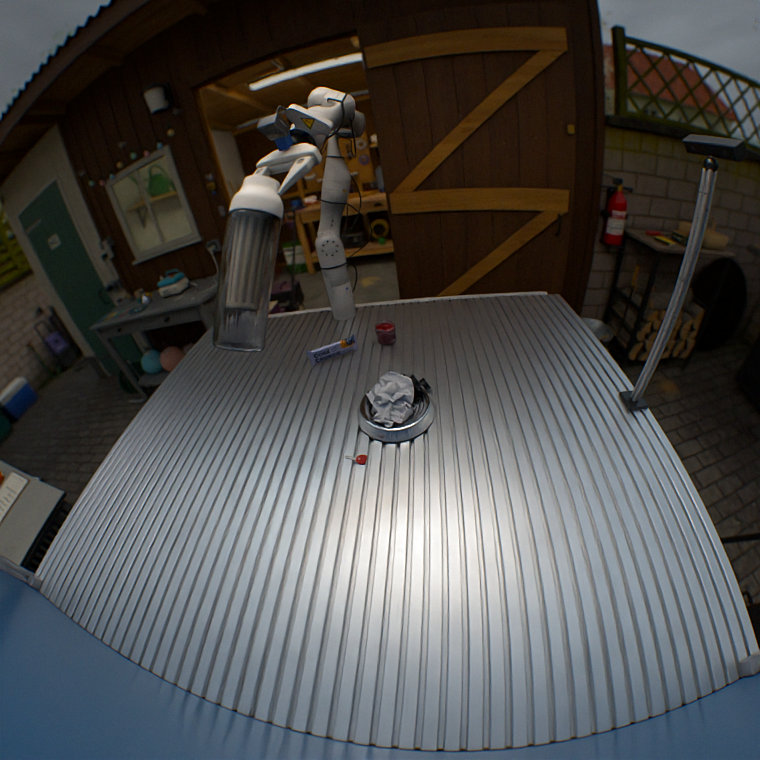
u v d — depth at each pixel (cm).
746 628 16.2
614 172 114.3
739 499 75.5
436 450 61.7
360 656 34.0
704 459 98.0
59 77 78.6
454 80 95.8
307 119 42.5
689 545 31.4
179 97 113.0
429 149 120.7
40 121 100.6
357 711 26.7
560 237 126.7
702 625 20.9
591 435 55.5
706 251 97.2
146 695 20.5
